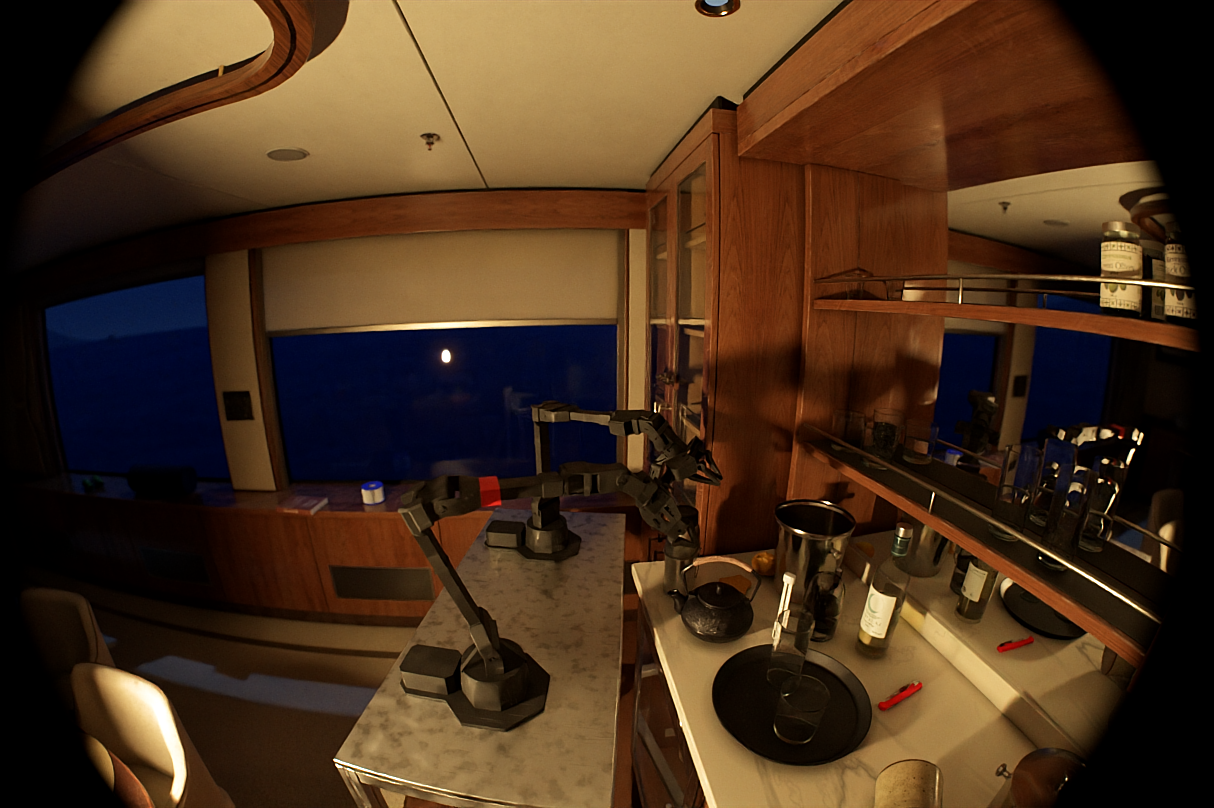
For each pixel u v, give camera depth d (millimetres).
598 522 1506
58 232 1187
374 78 832
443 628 963
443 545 2028
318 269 1962
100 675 632
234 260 1836
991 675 593
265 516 1911
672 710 839
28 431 1746
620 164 1601
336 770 1259
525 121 1174
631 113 1127
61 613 817
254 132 973
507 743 666
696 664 820
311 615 2079
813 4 570
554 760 635
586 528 1464
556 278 2094
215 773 1074
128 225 1486
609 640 939
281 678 1658
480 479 718
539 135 1291
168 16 403
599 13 663
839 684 716
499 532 1325
